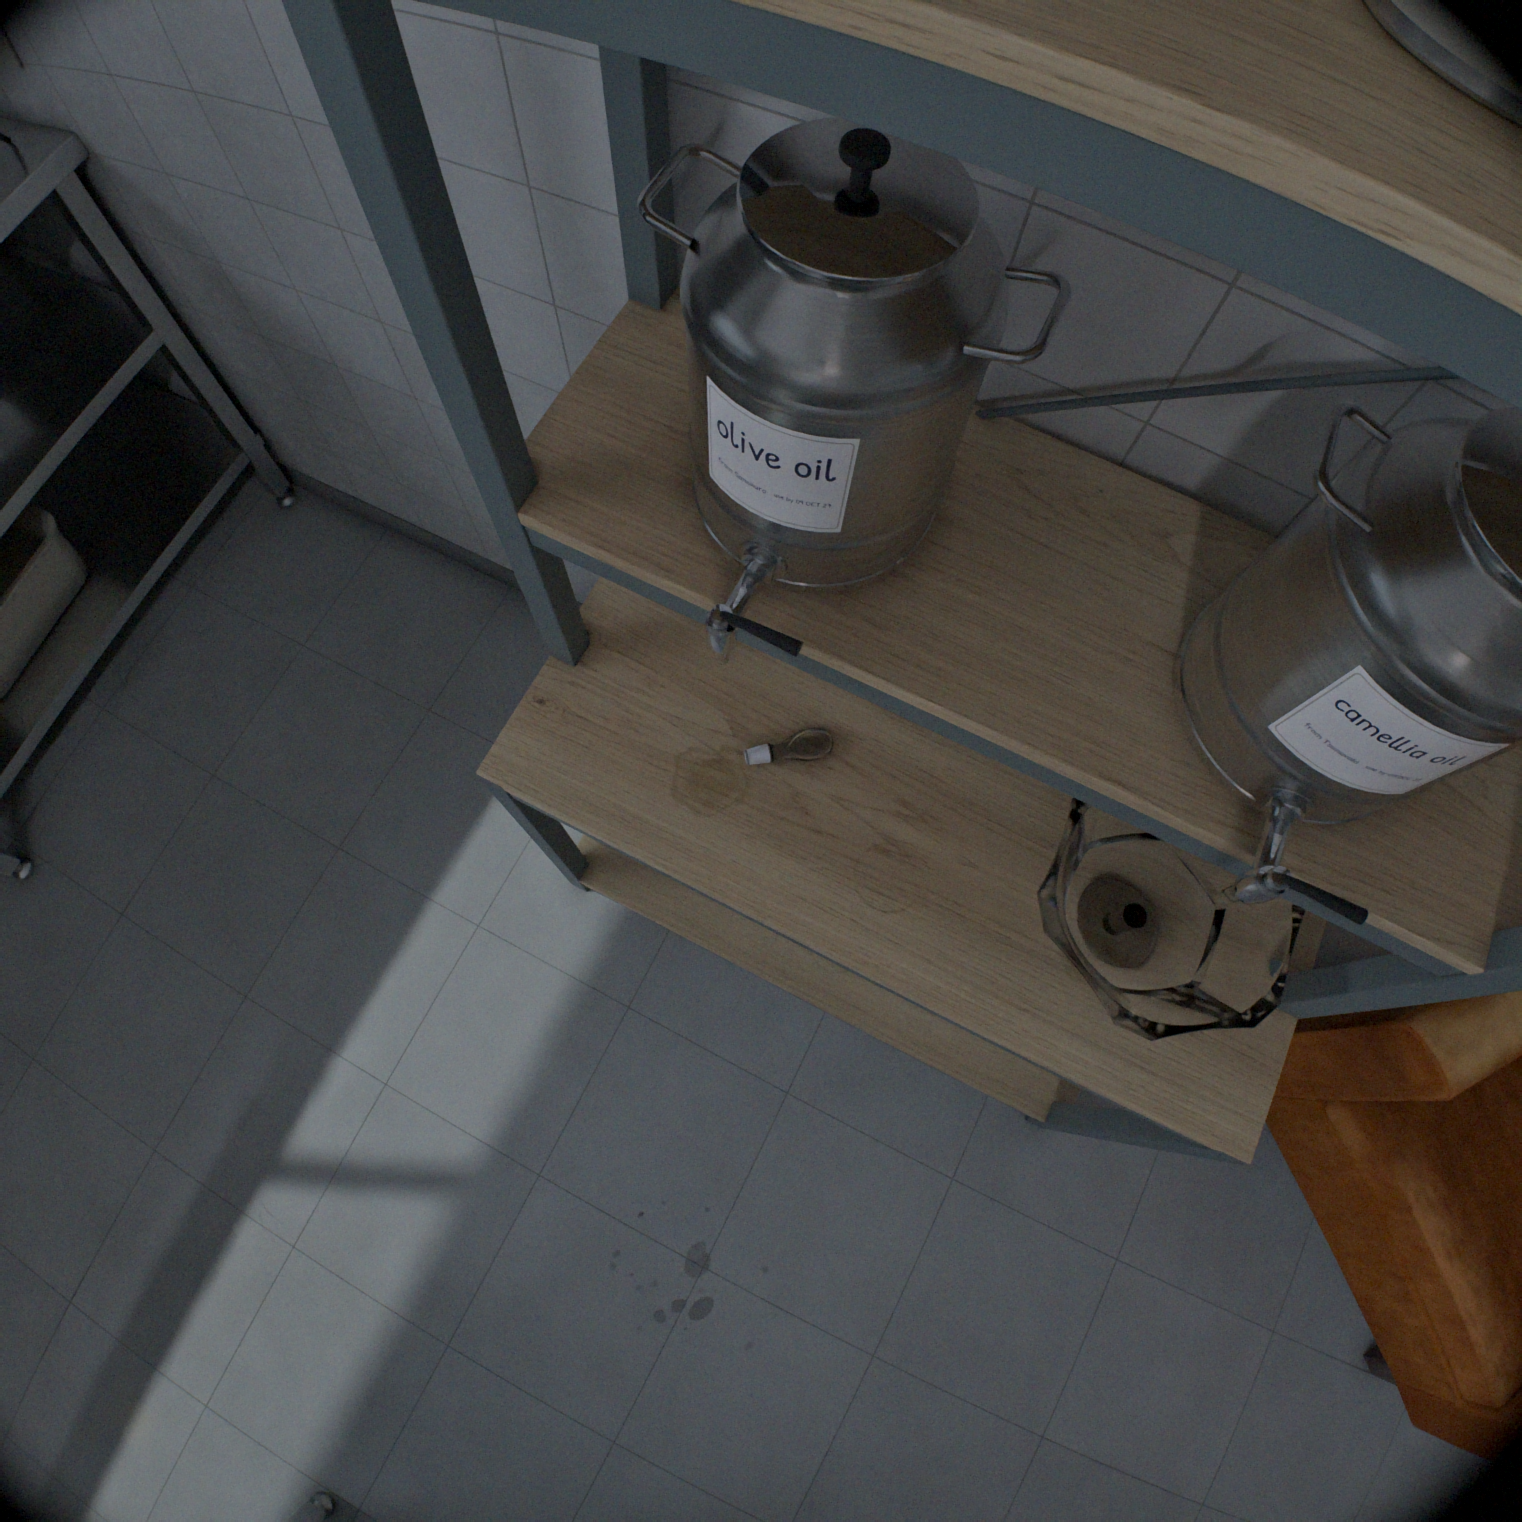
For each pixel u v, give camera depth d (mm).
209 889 1570
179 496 1604
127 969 1522
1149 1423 1299
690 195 733
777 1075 1476
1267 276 281
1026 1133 1447
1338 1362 1319
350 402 1382
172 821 1610
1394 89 251
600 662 1014
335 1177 1418
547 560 820
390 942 1543
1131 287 618
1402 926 621
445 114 765
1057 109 267
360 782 1636
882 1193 1418
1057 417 761
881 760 978
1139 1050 880
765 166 480
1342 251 259
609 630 1027
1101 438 757
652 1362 1335
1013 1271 1378
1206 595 707
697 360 550
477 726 1672
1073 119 267
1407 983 694
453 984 1521
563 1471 1281
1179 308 613
